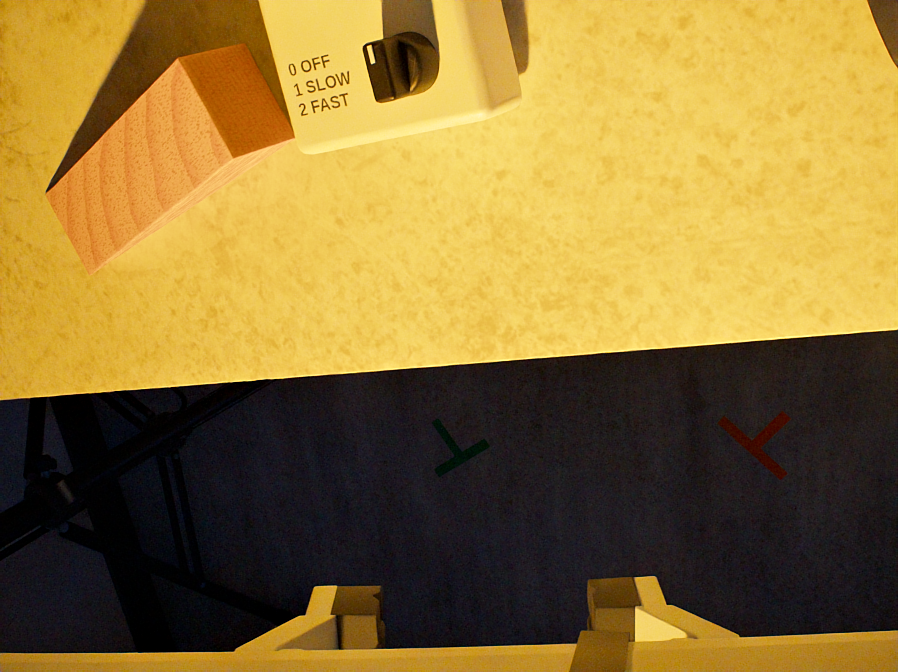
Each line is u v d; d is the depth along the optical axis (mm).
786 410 1242
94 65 538
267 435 1604
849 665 194
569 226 454
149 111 488
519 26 436
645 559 1387
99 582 1747
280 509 1639
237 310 547
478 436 1440
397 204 487
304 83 444
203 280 550
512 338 482
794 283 419
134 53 525
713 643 205
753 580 1328
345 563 1616
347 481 1564
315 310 525
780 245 417
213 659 206
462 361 497
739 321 434
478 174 464
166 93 475
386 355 515
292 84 446
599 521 1399
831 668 194
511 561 1480
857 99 388
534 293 470
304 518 1623
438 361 503
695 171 423
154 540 1789
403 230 489
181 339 570
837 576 1277
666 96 418
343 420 1532
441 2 406
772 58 397
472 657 203
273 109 493
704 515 1330
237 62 486
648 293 447
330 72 437
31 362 628
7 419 1631
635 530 1380
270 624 1729
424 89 415
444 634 1575
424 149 472
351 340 521
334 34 430
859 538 1250
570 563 1439
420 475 1502
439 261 486
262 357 549
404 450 1501
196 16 502
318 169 499
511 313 478
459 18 406
